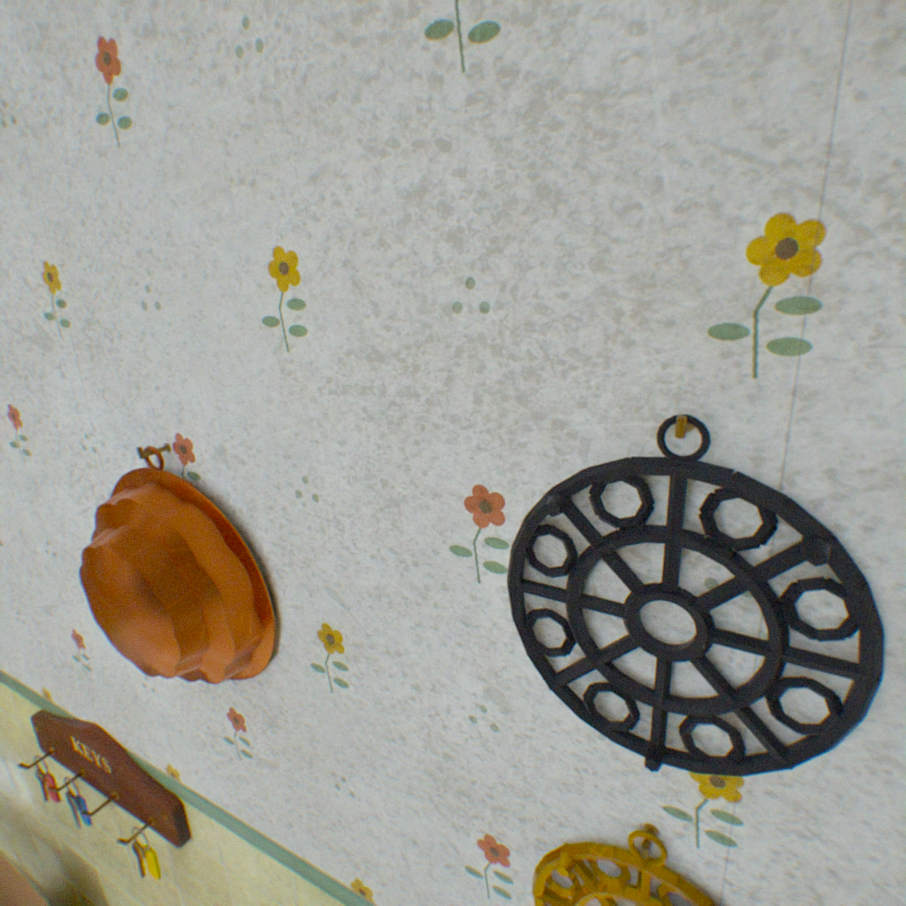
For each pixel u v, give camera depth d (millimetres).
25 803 931
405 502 343
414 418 322
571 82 234
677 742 298
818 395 223
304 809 504
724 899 312
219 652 432
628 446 266
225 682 508
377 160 287
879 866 264
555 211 252
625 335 252
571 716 328
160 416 442
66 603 629
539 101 242
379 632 388
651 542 263
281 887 566
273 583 432
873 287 205
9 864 857
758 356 229
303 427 368
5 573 692
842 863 273
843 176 200
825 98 197
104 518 450
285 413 372
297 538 403
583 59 230
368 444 345
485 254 274
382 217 295
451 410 308
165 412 437
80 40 367
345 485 364
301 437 371
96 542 432
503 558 320
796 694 260
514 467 299
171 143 354
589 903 364
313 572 405
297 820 516
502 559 320
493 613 334
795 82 199
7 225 471
